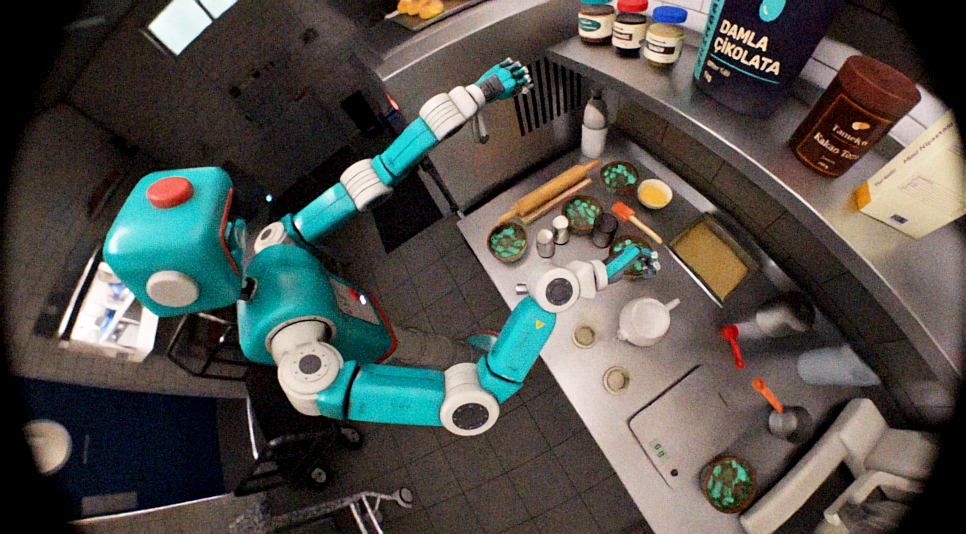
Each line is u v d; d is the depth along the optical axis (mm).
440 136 382
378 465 1447
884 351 296
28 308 603
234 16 1526
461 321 1720
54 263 814
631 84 399
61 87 839
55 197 881
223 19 1489
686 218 694
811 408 397
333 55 2317
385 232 2248
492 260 817
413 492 1328
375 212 2403
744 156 287
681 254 645
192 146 2102
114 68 1145
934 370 118
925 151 109
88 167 1175
